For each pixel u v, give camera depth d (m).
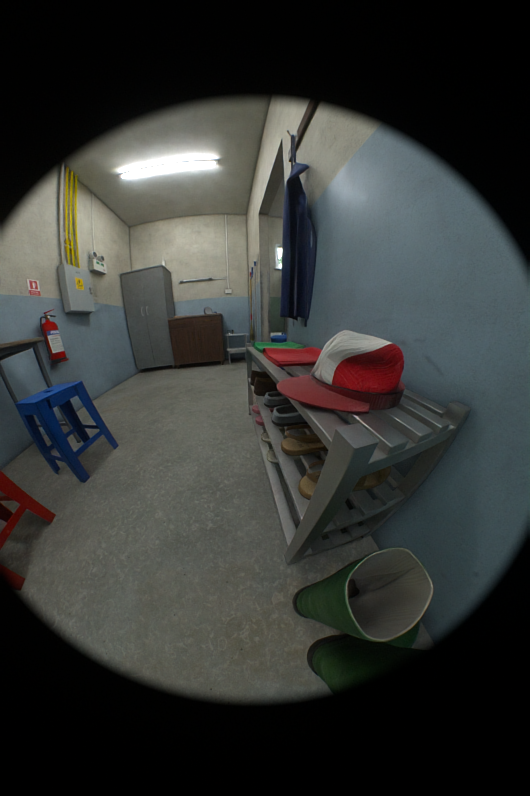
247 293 2.556
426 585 0.076
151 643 0.136
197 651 0.140
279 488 0.508
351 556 0.325
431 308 0.197
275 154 0.527
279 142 0.428
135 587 0.243
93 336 1.425
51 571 0.188
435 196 0.098
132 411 1.199
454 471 0.175
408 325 0.257
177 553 0.354
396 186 0.145
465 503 0.143
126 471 0.631
